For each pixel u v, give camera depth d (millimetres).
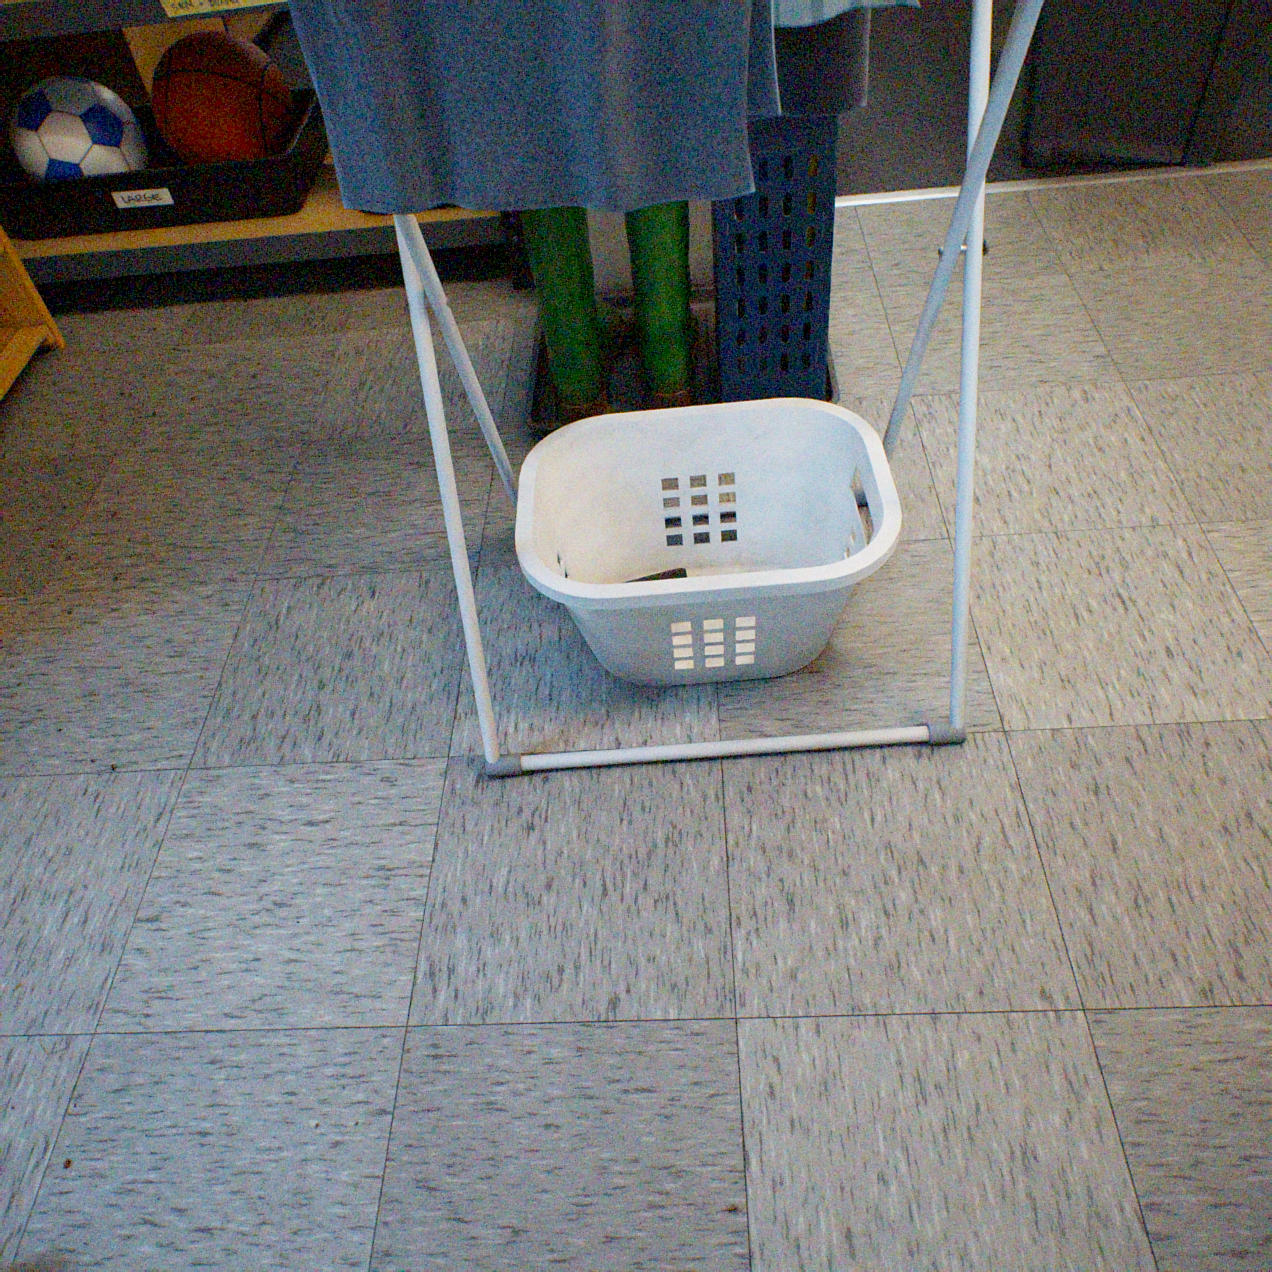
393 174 673
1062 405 1489
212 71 1758
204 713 1258
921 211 1902
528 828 1104
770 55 644
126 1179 906
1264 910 966
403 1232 857
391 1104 927
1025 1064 897
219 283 1981
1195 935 957
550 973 994
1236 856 1005
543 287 1397
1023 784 1081
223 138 1800
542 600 1330
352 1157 900
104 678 1314
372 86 637
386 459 1560
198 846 1130
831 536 1241
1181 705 1127
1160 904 980
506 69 634
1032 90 1872
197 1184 898
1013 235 1814
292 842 1122
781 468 1247
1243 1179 823
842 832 1064
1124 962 947
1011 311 1659
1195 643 1181
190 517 1514
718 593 1023
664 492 1268
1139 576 1257
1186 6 1734
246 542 1464
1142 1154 842
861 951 978
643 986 976
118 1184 904
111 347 1861
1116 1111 865
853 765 1117
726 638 1127
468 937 1027
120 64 2066
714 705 1190
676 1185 860
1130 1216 814
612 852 1075
